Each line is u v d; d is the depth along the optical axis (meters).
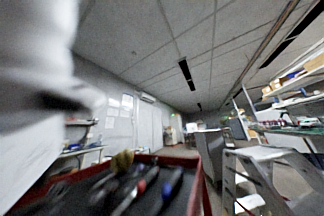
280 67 3.065
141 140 3.048
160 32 1.614
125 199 0.175
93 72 2.113
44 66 0.074
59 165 1.342
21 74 0.063
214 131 1.490
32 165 0.098
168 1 1.231
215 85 4.005
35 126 0.091
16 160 0.080
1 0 0.051
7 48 0.057
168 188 0.185
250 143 3.488
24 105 0.065
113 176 0.305
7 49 0.057
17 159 0.080
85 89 0.105
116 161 0.310
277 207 0.370
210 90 4.529
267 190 0.401
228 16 1.467
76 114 0.083
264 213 0.693
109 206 0.179
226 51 2.175
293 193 1.011
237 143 3.688
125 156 0.328
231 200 0.598
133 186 0.238
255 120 8.021
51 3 0.067
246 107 8.596
